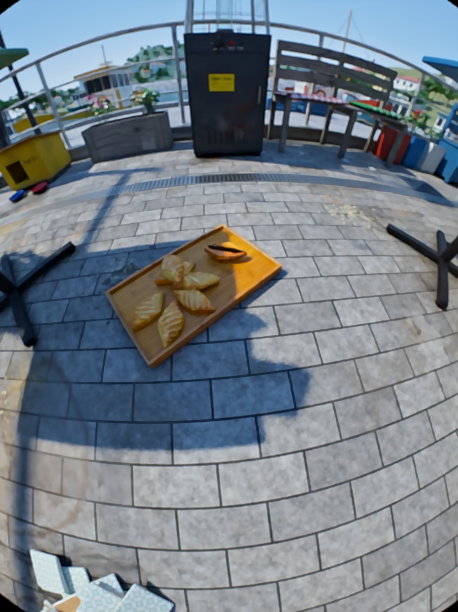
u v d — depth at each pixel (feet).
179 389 1.542
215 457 1.272
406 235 2.555
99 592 0.543
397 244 2.613
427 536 0.767
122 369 1.610
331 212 2.950
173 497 1.099
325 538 0.913
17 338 1.702
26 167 3.490
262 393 1.536
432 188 4.346
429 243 2.713
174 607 0.609
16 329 1.761
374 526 0.913
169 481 1.161
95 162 4.516
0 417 1.232
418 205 3.495
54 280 2.156
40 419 1.297
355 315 1.927
